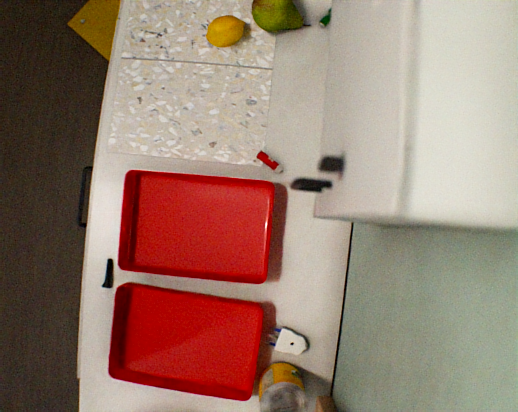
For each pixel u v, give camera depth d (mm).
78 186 1679
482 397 235
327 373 764
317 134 779
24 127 1688
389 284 455
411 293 386
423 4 208
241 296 769
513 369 209
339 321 767
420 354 343
